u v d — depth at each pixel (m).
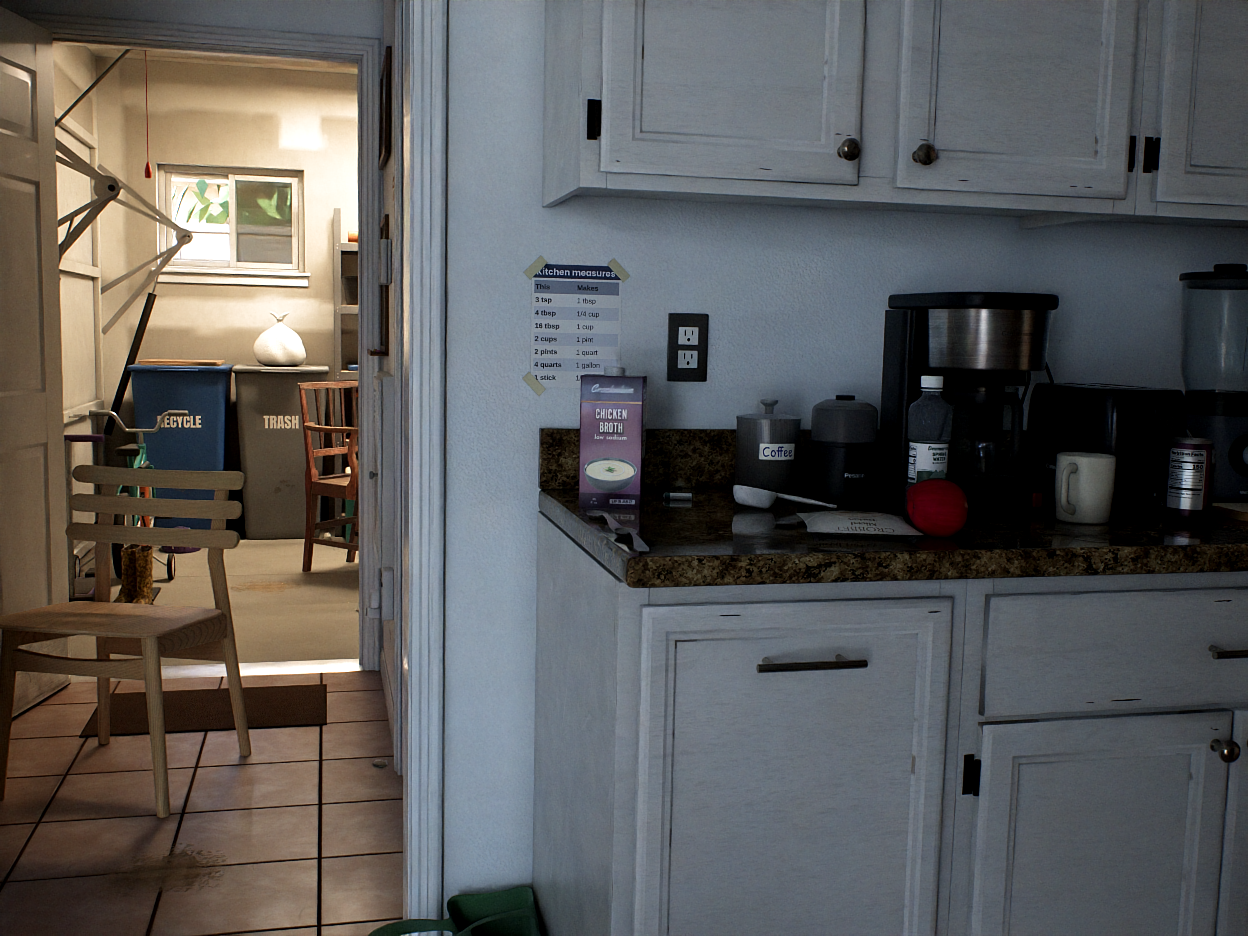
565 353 2.038
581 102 1.695
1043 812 1.652
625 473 1.827
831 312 2.139
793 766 1.559
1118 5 1.844
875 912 1.610
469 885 2.106
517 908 2.099
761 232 2.093
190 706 3.804
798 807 1.567
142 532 3.326
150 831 2.879
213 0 3.913
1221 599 1.670
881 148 1.804
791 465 1.921
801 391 2.143
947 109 1.809
